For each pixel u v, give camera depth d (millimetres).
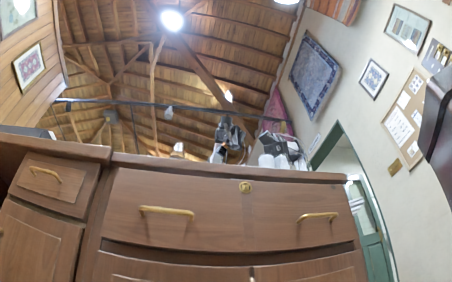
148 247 356
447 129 239
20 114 1017
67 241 290
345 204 474
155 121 5755
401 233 932
